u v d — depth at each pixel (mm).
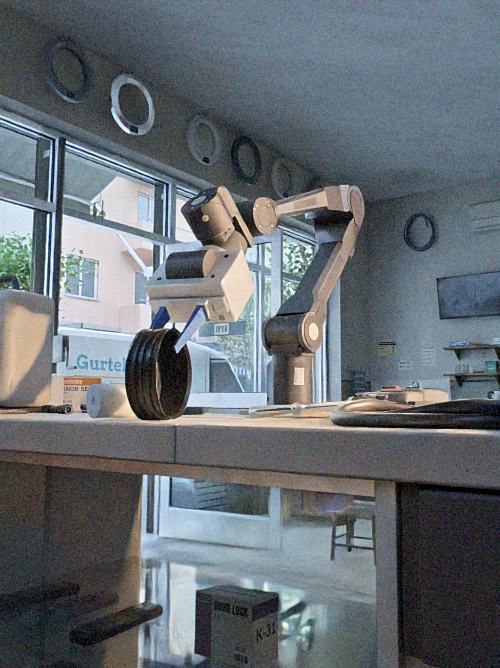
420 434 503
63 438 753
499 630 451
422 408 565
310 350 1026
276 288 4546
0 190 3958
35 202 4154
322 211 1146
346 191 1149
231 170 5563
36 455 798
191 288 831
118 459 699
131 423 691
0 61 3827
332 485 556
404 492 518
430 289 7072
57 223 4278
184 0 3826
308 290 1089
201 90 4921
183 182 5302
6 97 3863
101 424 717
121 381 9566
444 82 4773
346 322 7048
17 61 3921
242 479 612
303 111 5260
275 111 5264
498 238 6694
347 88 4874
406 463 507
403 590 512
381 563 522
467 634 463
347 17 3983
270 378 1072
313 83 4802
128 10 3927
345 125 5517
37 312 1365
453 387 6583
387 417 566
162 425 664
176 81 4786
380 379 7318
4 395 1292
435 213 7120
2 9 3859
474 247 6832
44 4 3874
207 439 626
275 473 591
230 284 830
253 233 967
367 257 7554
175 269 844
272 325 1051
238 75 4693
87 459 743
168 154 4941
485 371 6645
